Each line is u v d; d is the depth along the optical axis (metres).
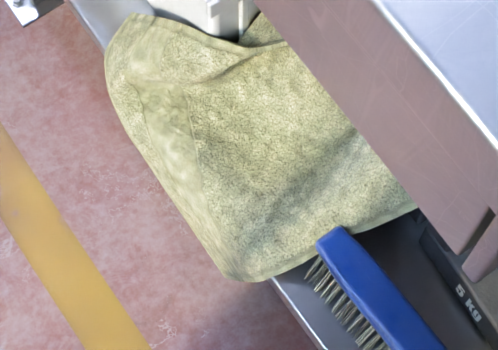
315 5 0.416
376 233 0.946
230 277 1.030
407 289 0.927
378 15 0.318
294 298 0.924
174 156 0.974
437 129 0.328
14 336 1.138
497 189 0.314
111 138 1.223
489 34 0.312
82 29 1.275
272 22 0.473
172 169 0.984
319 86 0.910
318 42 0.437
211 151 0.966
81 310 1.149
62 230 1.182
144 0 1.032
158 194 1.199
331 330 0.914
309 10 0.425
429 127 0.333
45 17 1.282
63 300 1.153
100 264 1.169
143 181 1.204
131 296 1.156
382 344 0.882
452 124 0.316
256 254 0.933
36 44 1.268
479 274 0.426
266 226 0.934
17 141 1.222
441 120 0.322
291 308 0.929
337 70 0.436
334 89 0.453
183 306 1.152
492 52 0.310
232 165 0.962
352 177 0.895
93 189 1.201
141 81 0.977
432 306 0.922
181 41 0.923
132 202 1.195
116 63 0.982
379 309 0.859
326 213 0.898
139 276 1.164
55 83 1.249
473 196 0.386
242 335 1.140
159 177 1.018
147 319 1.146
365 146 0.908
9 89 1.246
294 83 0.927
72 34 1.273
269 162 0.960
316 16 0.422
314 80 0.910
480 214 0.390
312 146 0.945
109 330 1.141
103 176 1.206
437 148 0.391
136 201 1.196
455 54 0.310
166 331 1.142
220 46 0.889
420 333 0.850
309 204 0.918
